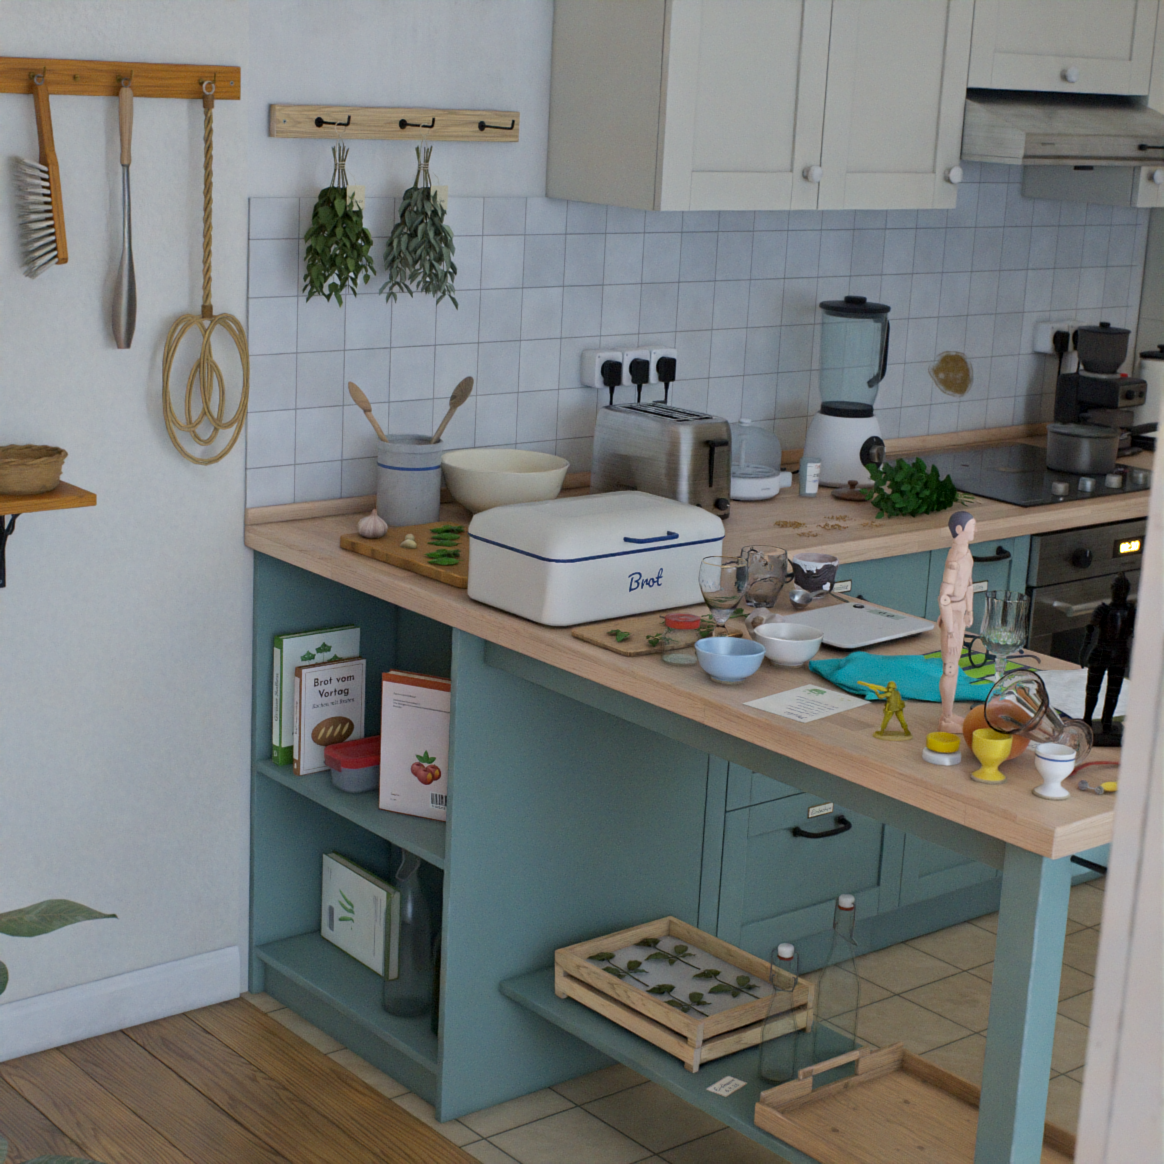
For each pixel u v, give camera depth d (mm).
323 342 3806
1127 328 5306
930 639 3251
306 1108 3586
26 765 3618
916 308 4792
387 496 3813
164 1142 3453
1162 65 4651
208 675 3812
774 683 2977
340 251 3700
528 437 4154
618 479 4014
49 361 3486
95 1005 3792
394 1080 3699
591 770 3604
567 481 4232
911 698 2925
